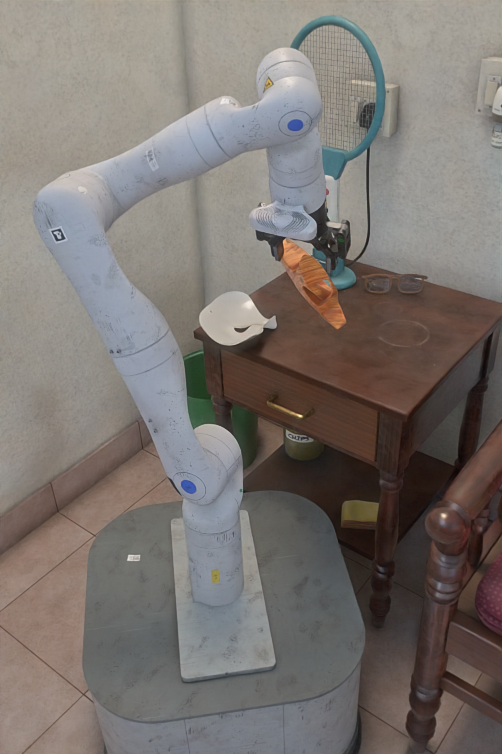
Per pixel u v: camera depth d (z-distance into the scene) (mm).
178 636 1230
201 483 1098
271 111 834
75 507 1928
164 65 1720
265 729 1177
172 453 1087
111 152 1680
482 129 1405
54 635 1608
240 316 1491
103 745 1402
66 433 1860
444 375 1313
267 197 1810
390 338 1417
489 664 1121
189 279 2045
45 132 1525
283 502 1492
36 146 1519
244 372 1450
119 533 1439
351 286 1594
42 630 1620
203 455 1084
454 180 1488
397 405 1244
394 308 1510
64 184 927
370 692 1471
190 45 1738
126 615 1281
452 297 1539
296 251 1157
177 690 1161
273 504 1488
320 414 1371
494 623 1093
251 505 1488
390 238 1646
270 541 1408
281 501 1495
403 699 1456
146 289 1921
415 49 1412
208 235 1999
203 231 2004
